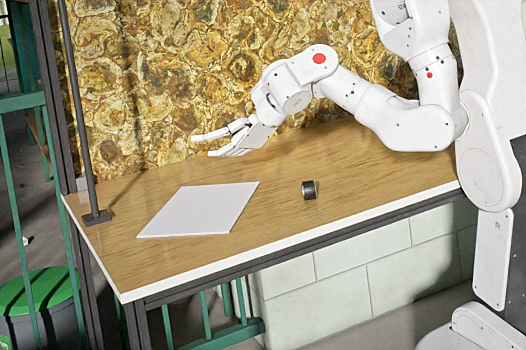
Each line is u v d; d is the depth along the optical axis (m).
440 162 1.715
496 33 1.477
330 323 2.386
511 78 1.484
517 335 1.517
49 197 4.344
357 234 1.478
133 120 1.976
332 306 2.388
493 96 1.454
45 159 4.683
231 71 2.105
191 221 1.538
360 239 2.429
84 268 1.890
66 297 2.127
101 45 1.931
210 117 2.078
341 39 2.274
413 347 2.257
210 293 2.809
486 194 1.474
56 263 3.316
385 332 2.364
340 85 1.458
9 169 1.975
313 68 1.465
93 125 1.926
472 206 2.637
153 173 1.950
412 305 2.511
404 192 1.549
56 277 2.244
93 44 1.922
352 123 2.192
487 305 1.614
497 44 1.475
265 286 2.278
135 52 1.974
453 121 1.321
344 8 2.276
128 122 1.969
